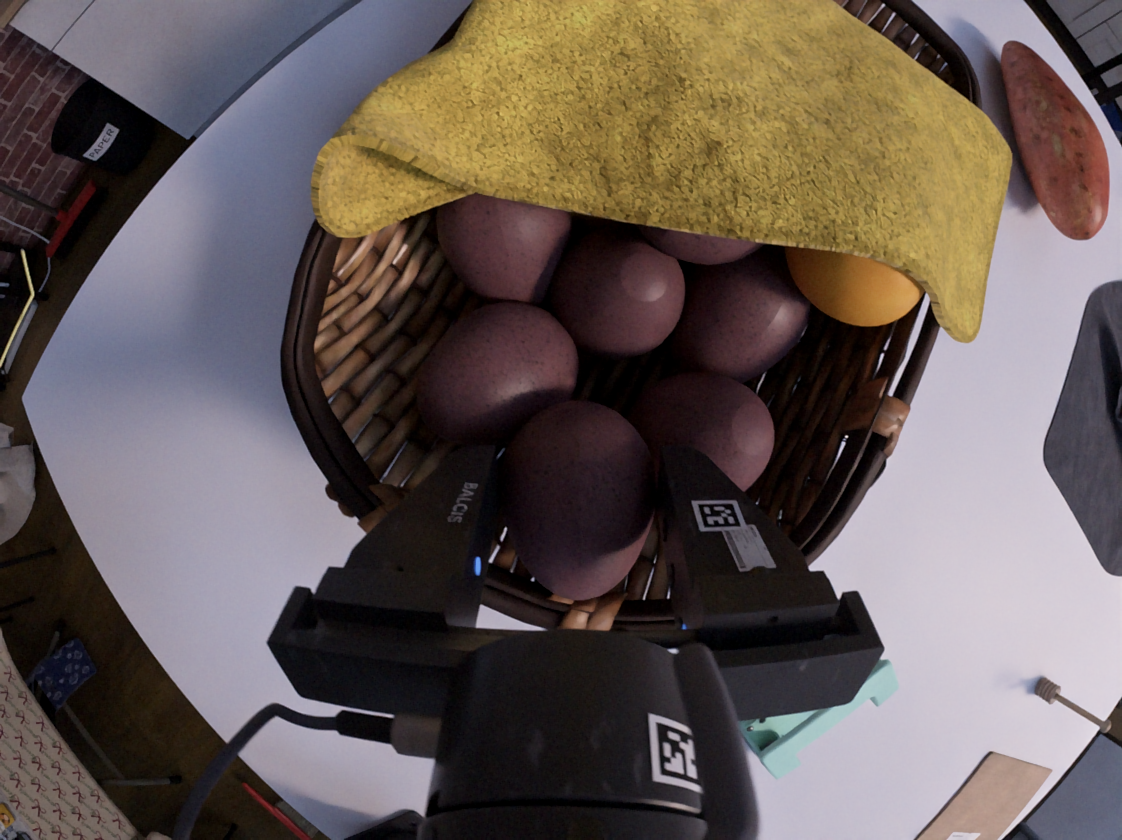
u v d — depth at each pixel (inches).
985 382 11.37
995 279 11.23
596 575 6.79
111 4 16.86
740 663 4.16
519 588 7.55
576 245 8.68
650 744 3.08
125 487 11.03
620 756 2.93
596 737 3.04
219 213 10.72
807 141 6.11
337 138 5.72
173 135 40.84
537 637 3.83
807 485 8.51
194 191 10.65
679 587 5.70
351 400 8.29
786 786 11.88
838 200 5.89
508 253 8.10
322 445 7.29
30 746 23.39
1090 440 11.51
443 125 6.74
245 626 11.29
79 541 43.00
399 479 8.19
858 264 6.34
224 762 3.28
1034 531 11.68
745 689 4.32
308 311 7.23
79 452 10.93
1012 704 12.07
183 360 10.90
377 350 9.13
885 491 11.44
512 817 2.52
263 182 10.72
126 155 37.90
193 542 11.15
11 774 18.07
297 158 10.71
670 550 6.41
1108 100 15.51
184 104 32.89
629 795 2.69
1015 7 10.65
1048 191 9.58
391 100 6.32
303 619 4.69
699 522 5.93
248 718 11.44
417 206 7.60
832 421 8.64
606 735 3.06
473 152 6.92
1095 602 12.00
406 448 8.65
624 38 6.26
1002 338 11.32
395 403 8.91
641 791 2.73
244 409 11.01
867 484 7.49
